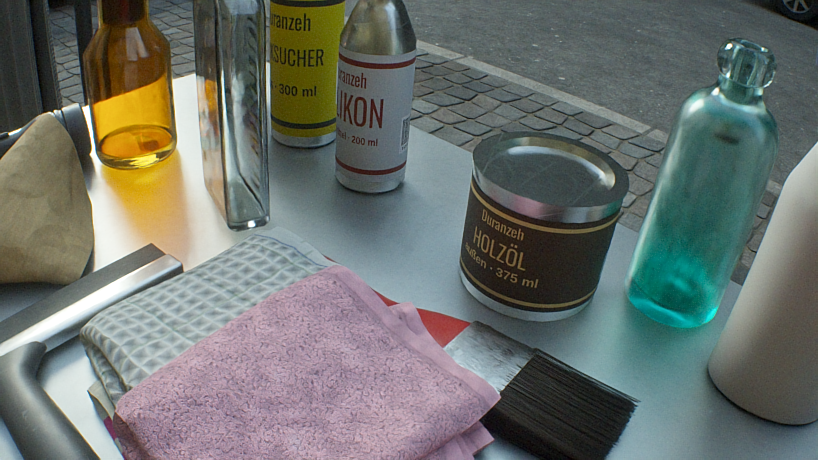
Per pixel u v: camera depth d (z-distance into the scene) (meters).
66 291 0.325
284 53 0.464
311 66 0.468
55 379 0.280
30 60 1.315
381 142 0.432
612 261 0.410
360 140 0.431
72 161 0.383
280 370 0.244
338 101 0.431
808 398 0.278
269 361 0.245
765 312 0.277
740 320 0.294
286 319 0.265
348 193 0.455
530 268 0.334
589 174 0.353
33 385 0.251
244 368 0.238
